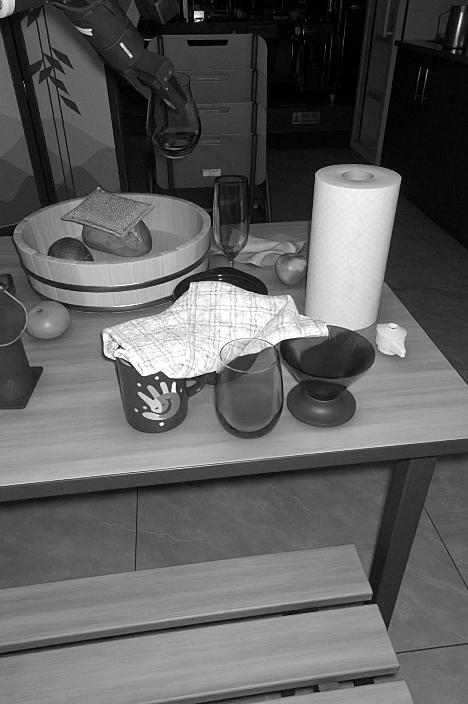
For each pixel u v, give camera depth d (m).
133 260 0.861
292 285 0.991
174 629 1.216
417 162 3.266
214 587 0.827
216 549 1.385
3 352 0.676
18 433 0.666
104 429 0.671
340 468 1.614
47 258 0.868
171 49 1.589
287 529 1.435
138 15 0.688
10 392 0.707
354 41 5.817
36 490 0.606
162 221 1.145
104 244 1.015
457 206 2.856
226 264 1.067
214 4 4.967
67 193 2.206
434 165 3.066
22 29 1.900
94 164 2.080
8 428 0.674
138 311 0.914
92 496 1.530
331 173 0.791
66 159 2.118
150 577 0.842
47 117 2.050
